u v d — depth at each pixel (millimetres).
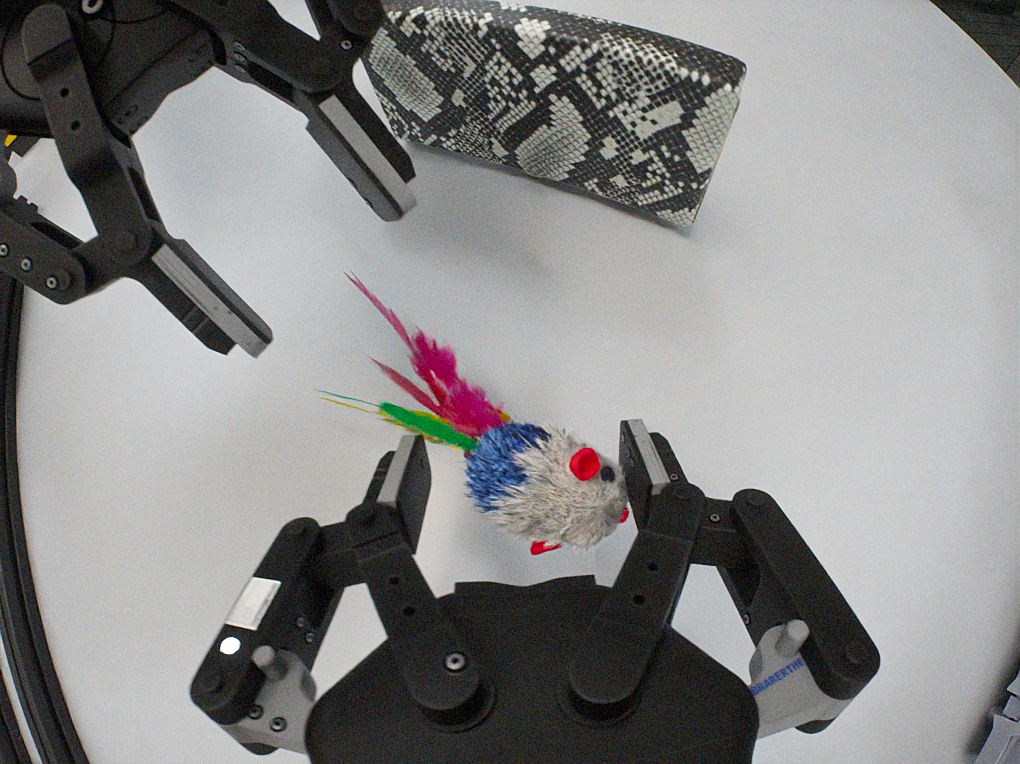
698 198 197
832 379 203
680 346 218
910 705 149
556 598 89
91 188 73
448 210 254
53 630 216
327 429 229
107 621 214
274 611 87
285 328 248
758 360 211
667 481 118
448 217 253
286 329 248
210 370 248
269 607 88
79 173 68
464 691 63
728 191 238
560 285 234
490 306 235
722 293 222
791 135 245
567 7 300
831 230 224
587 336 225
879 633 166
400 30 170
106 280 85
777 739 160
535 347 227
